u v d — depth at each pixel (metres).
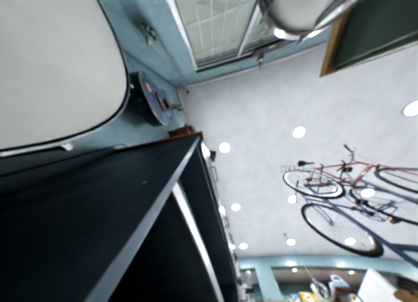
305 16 0.289
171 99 1.631
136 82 0.668
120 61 0.270
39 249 0.125
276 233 3.840
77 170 0.409
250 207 3.354
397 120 2.357
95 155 0.528
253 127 2.361
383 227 3.557
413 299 1.590
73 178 0.327
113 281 0.091
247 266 4.151
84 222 0.143
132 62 0.947
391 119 2.347
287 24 0.313
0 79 0.129
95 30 0.234
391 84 2.118
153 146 0.562
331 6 0.266
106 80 0.223
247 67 1.837
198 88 2.058
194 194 0.572
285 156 2.652
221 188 3.048
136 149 0.586
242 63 1.619
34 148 0.129
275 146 2.545
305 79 2.030
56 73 0.163
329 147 2.565
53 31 0.176
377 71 2.036
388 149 2.594
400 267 3.874
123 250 0.099
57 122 0.150
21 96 0.135
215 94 2.099
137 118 0.838
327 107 2.225
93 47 0.219
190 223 0.242
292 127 2.370
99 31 0.242
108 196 0.186
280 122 2.324
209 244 0.748
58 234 0.137
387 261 3.968
